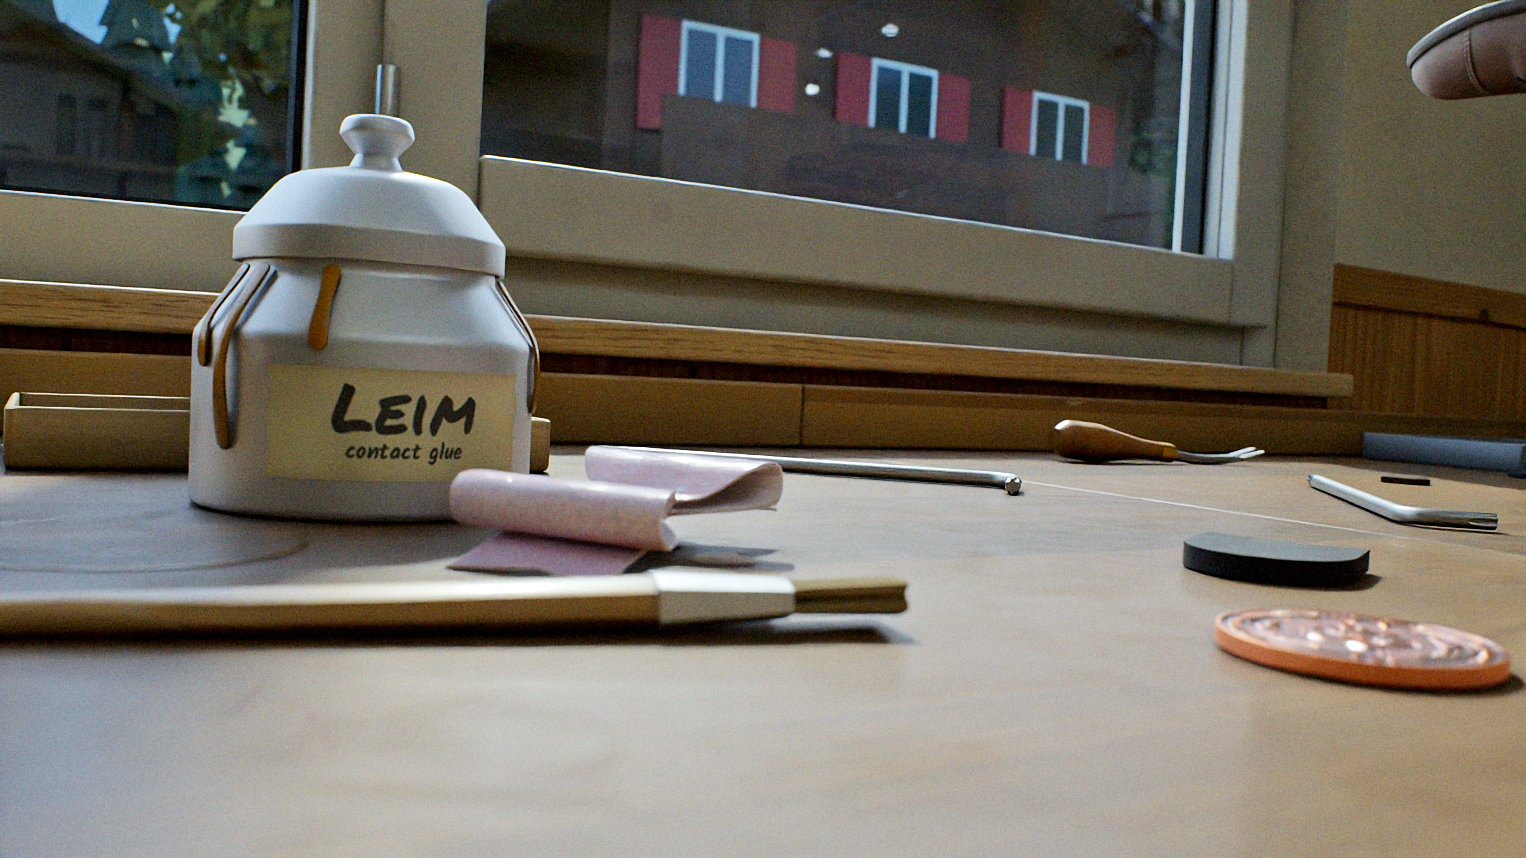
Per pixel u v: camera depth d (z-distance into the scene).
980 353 0.858
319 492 0.325
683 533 0.346
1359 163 1.112
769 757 0.148
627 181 0.782
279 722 0.151
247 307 0.333
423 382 0.332
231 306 0.337
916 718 0.169
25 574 0.234
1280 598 0.284
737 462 0.309
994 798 0.137
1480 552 0.394
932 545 0.348
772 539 0.343
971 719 0.169
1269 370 1.020
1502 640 0.244
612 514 0.263
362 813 0.123
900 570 0.299
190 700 0.158
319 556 0.275
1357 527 0.456
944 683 0.189
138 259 0.662
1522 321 1.264
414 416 0.331
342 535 0.308
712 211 0.814
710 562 0.294
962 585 0.282
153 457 0.434
